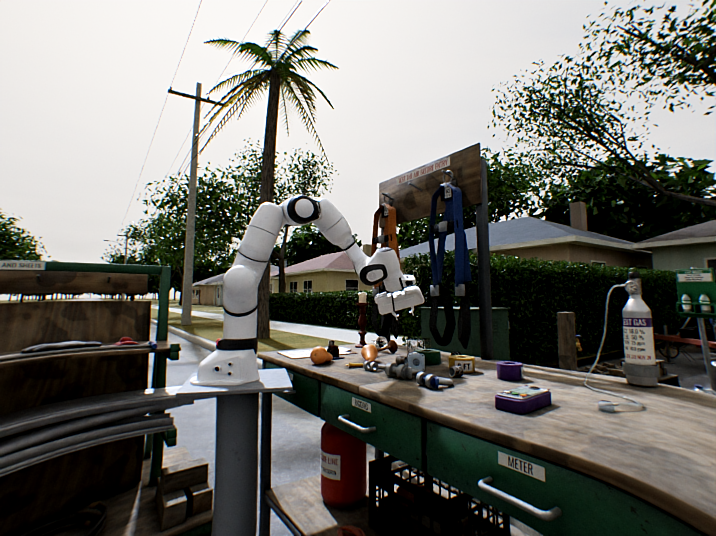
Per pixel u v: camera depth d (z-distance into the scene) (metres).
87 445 1.746
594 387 1.108
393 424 1.033
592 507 0.622
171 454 2.524
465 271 1.684
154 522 1.806
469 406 0.935
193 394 1.155
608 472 0.593
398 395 1.042
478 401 0.979
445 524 1.194
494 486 0.768
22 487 1.937
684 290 4.084
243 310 1.320
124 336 2.159
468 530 1.349
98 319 2.097
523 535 1.428
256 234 1.369
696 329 6.561
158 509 1.871
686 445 0.705
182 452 2.558
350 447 1.634
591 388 1.096
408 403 0.973
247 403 1.294
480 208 1.702
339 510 1.593
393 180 2.203
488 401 0.979
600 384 1.144
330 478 1.624
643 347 1.110
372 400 1.116
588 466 0.616
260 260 1.404
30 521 1.954
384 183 2.271
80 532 1.847
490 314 1.656
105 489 2.065
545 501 0.681
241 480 1.257
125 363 2.148
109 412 1.853
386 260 1.586
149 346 1.868
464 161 1.780
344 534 1.361
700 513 0.526
